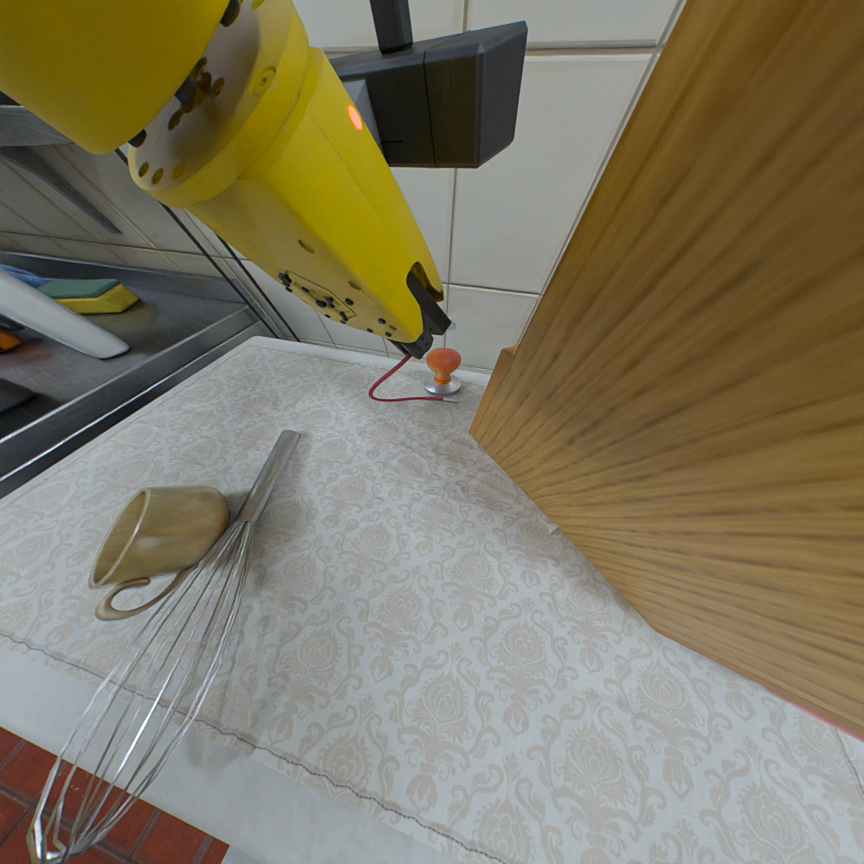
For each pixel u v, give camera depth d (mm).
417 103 77
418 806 132
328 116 58
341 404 319
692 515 102
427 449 277
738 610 108
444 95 73
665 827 129
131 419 297
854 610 74
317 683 160
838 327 50
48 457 303
